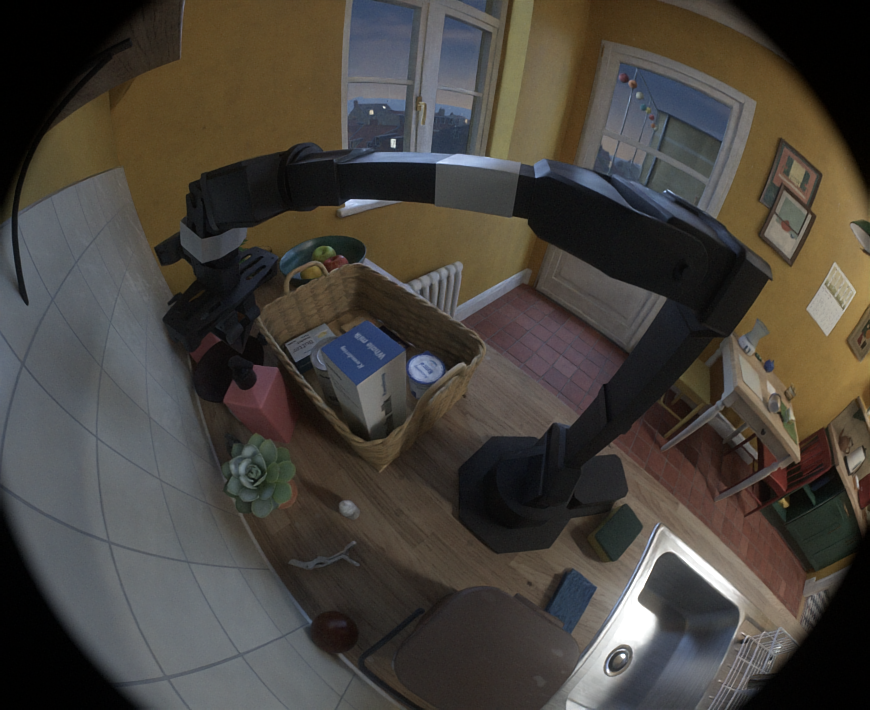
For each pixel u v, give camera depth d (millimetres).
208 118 360
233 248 199
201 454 335
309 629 231
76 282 116
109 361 169
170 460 228
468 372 418
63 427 67
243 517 335
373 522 372
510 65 880
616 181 119
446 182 108
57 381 71
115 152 206
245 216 117
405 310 561
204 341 483
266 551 310
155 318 377
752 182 672
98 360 145
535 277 2389
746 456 1311
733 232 950
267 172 112
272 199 124
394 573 323
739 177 731
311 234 850
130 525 99
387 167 109
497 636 169
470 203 113
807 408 748
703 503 1154
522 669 142
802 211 438
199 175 449
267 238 736
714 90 499
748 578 221
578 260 1993
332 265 678
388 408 368
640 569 312
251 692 66
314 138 622
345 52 531
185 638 66
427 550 351
